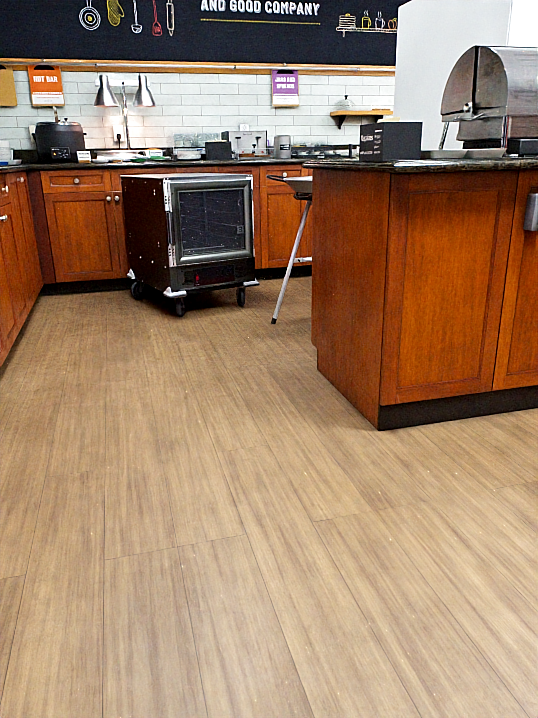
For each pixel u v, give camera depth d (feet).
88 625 3.922
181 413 7.148
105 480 5.690
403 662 3.588
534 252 6.333
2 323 8.272
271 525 4.945
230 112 14.944
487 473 5.677
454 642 3.727
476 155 5.864
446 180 5.755
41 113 13.829
